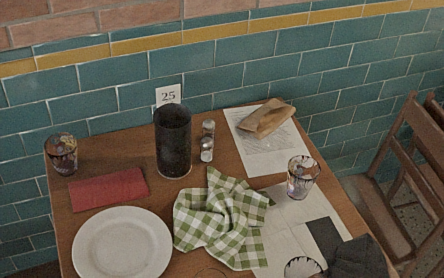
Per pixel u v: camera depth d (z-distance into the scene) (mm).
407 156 1517
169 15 1236
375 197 1669
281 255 1161
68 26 1155
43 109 1305
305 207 1269
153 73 1352
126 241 1162
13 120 1294
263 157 1393
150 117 1469
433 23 1607
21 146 1370
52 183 1294
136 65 1311
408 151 1662
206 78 1434
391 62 1681
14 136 1335
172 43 1301
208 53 1369
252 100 1572
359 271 1123
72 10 1128
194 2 1231
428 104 1481
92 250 1139
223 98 1519
